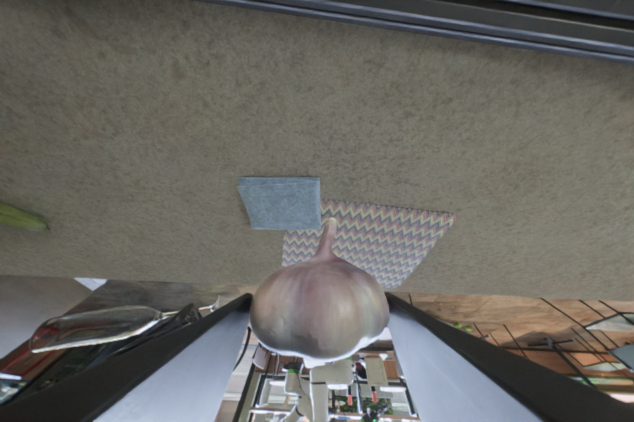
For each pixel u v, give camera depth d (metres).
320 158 0.253
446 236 0.337
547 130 0.220
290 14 0.166
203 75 0.199
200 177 0.280
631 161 0.239
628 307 2.221
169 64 0.194
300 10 0.159
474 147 0.235
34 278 1.839
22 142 0.256
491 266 0.388
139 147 0.253
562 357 2.814
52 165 0.277
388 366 3.253
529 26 0.148
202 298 2.529
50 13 0.174
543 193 0.273
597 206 0.284
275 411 2.509
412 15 0.147
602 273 0.387
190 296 2.506
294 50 0.183
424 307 2.433
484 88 0.196
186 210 0.323
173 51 0.187
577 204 0.283
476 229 0.324
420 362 0.052
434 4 0.142
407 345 0.059
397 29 0.168
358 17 0.160
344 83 0.199
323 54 0.184
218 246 0.382
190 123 0.231
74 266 0.454
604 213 0.291
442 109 0.210
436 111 0.212
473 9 0.143
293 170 0.266
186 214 0.329
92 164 0.273
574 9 0.141
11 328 1.719
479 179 0.263
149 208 0.324
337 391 4.769
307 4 0.149
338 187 0.281
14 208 0.328
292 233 0.343
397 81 0.196
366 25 0.168
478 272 0.403
